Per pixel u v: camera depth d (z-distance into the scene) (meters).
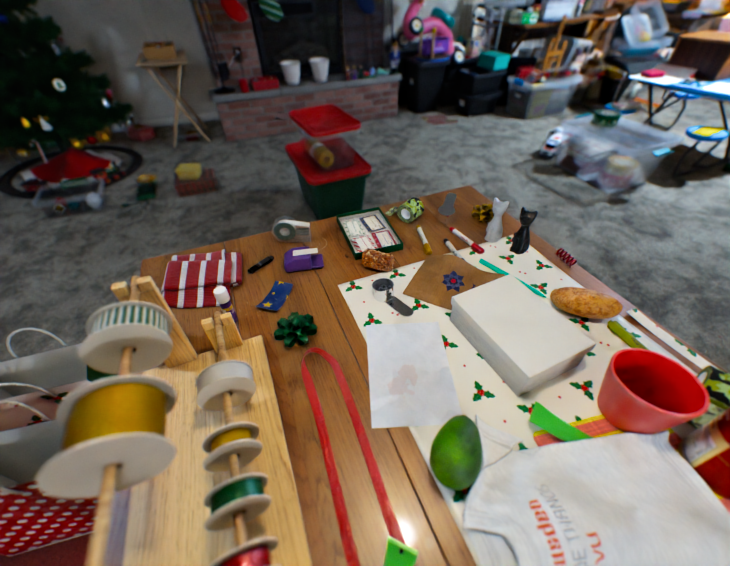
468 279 0.790
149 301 0.529
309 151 2.193
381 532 0.459
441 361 0.644
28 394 0.651
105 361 0.433
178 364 0.631
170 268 0.796
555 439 0.540
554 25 3.632
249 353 0.649
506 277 0.712
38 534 0.659
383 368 0.635
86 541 0.697
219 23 3.059
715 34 2.740
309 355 0.660
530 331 0.609
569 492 0.466
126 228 2.324
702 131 2.502
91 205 2.491
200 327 0.715
